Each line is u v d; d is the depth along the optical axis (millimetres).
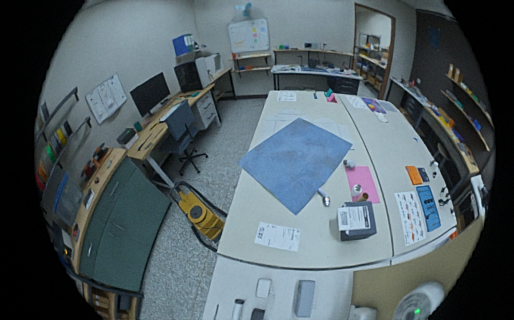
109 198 586
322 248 374
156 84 1233
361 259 312
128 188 789
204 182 1563
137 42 941
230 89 2940
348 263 316
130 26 711
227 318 231
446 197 295
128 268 546
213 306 261
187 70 1633
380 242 330
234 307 253
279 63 2387
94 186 516
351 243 362
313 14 1598
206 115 1885
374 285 172
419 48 1073
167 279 757
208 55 2412
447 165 882
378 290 147
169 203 1279
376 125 790
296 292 295
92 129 663
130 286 453
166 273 801
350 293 247
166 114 1279
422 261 76
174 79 1817
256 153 708
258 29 1958
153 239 965
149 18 920
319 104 1024
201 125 1871
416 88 1439
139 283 576
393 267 145
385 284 138
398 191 446
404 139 664
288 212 485
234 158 1794
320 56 2129
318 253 365
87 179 518
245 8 1533
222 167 1705
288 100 1103
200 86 1711
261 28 1938
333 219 439
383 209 414
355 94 1941
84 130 558
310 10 1556
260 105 2755
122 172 741
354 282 265
